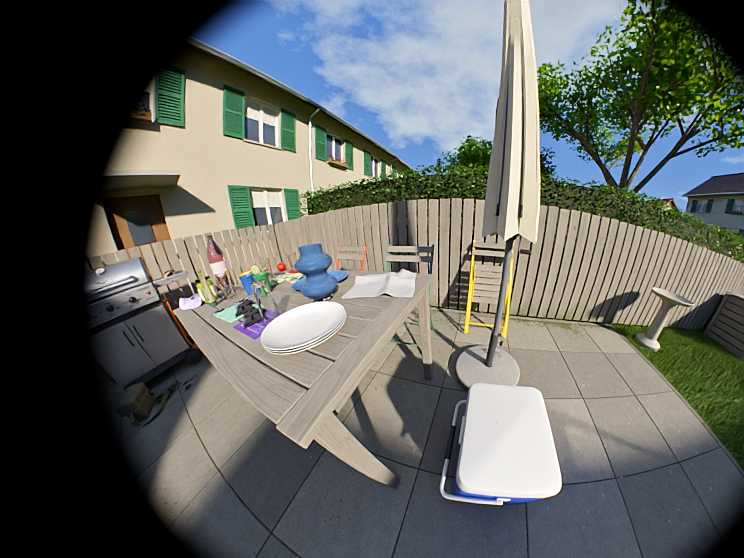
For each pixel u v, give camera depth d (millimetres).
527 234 635
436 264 1731
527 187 567
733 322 776
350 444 251
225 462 299
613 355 1164
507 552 252
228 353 219
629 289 1384
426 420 783
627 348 1221
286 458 449
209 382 604
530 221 611
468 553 260
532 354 1275
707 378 648
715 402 455
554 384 978
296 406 172
